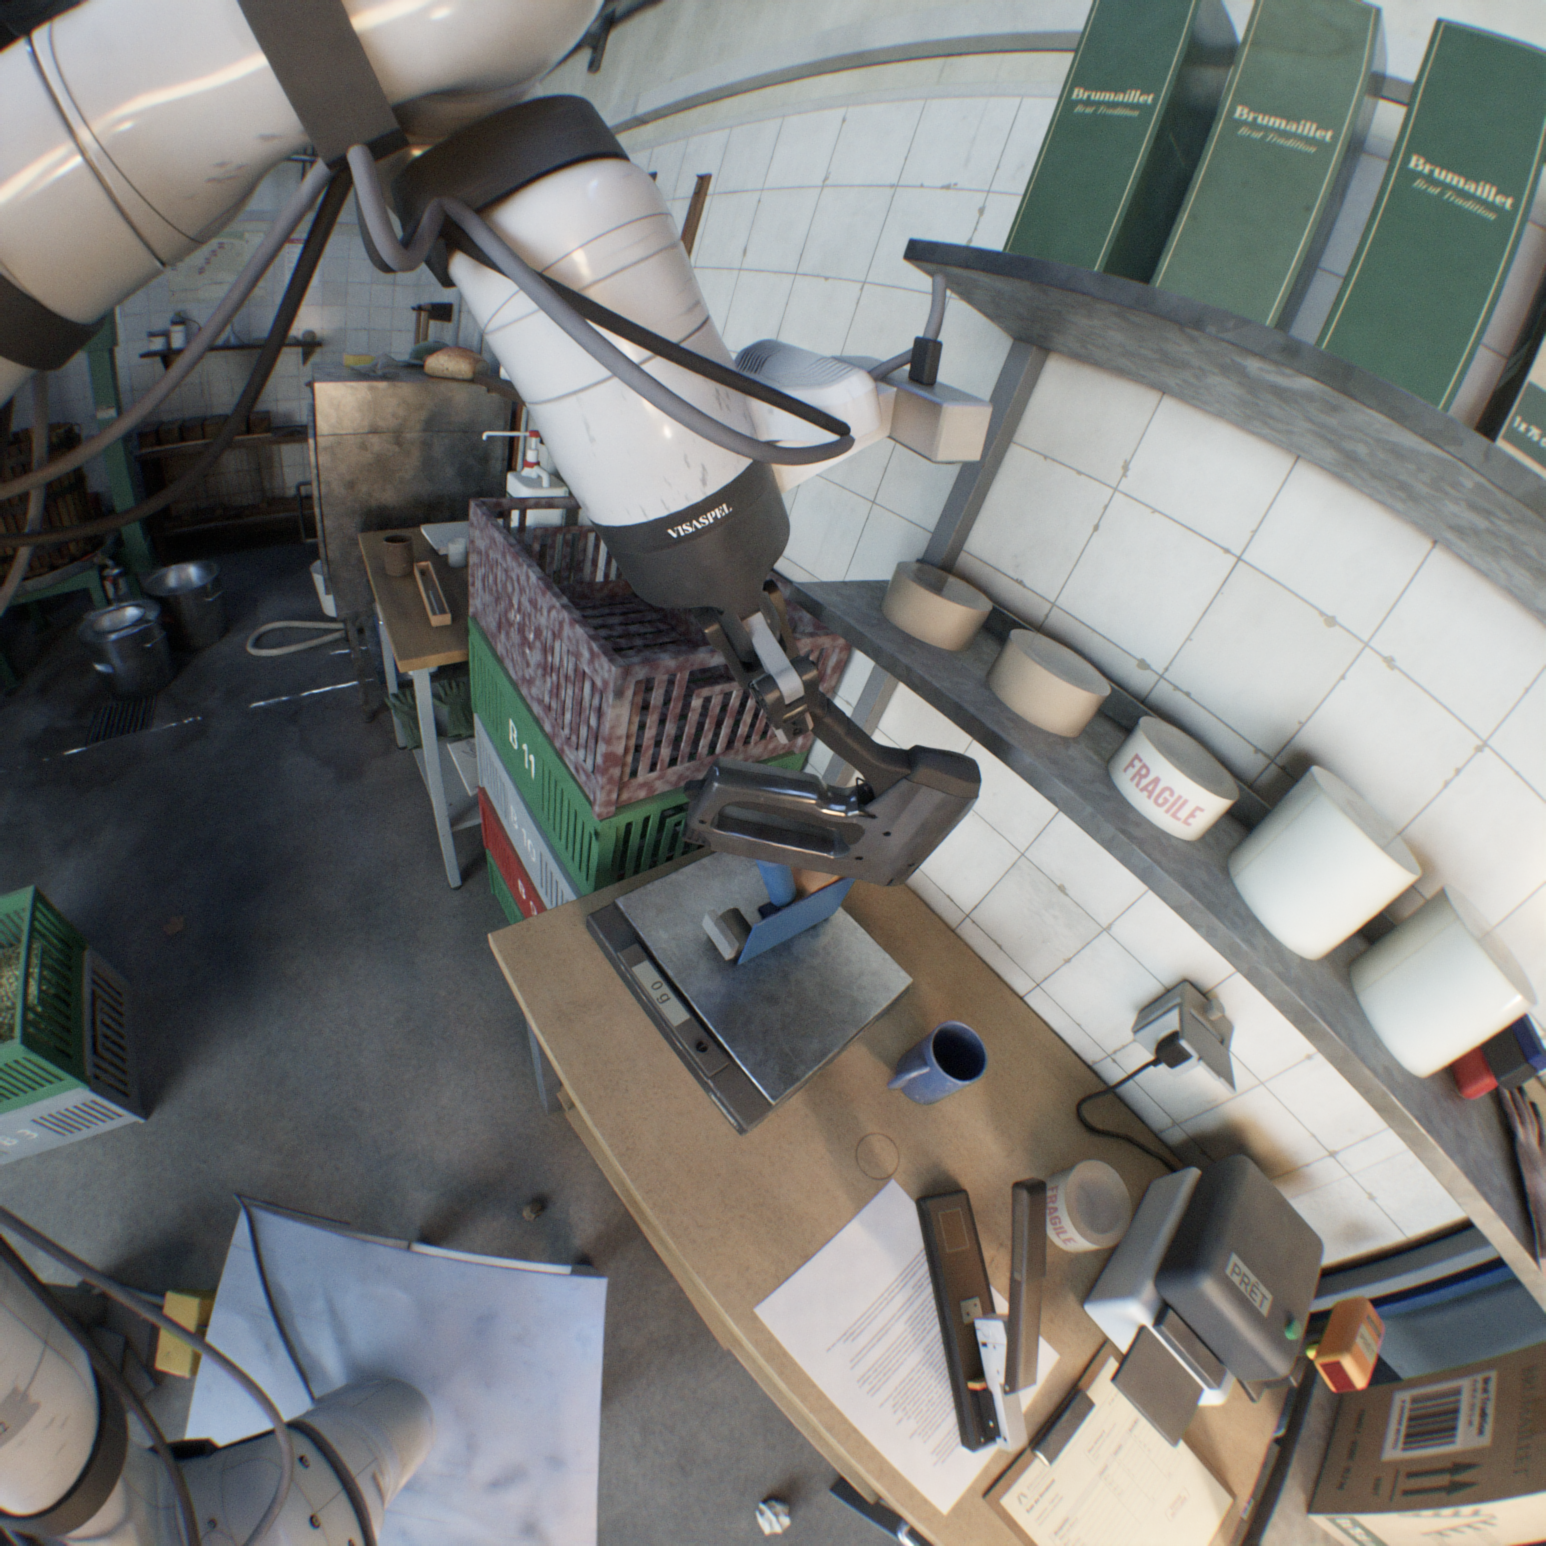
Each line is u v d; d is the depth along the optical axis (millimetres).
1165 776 369
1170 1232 421
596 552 1087
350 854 1524
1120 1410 311
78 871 1081
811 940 688
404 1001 1258
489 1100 1146
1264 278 214
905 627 524
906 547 729
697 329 143
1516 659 240
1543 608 181
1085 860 639
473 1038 1250
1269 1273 318
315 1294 316
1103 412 482
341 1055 1093
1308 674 400
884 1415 318
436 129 87
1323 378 185
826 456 150
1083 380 484
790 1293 403
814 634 750
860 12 433
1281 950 302
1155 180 244
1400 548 304
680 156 785
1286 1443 235
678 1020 565
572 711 712
